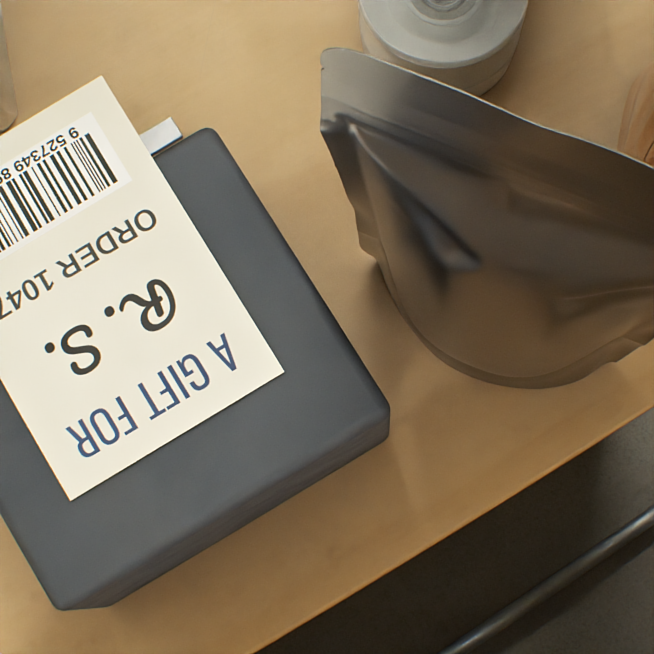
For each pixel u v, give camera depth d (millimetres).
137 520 425
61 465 428
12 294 438
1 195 444
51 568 423
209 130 447
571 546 1338
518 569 1337
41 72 531
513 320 422
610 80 522
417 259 421
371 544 495
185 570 496
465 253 397
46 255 440
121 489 427
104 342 434
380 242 477
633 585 1330
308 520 498
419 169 369
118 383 432
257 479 426
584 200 345
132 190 442
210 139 445
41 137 446
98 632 493
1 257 440
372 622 1333
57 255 439
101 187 443
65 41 533
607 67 523
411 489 498
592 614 1326
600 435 499
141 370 432
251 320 434
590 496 1346
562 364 473
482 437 501
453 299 427
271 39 529
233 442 428
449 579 1337
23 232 441
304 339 433
